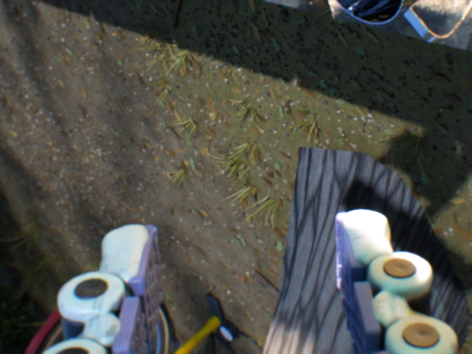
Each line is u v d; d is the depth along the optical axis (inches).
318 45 89.50
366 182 90.49
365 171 90.75
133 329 8.28
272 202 113.06
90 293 8.64
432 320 8.13
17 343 220.30
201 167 122.08
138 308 8.57
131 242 9.37
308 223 91.33
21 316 208.47
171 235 142.47
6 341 238.09
